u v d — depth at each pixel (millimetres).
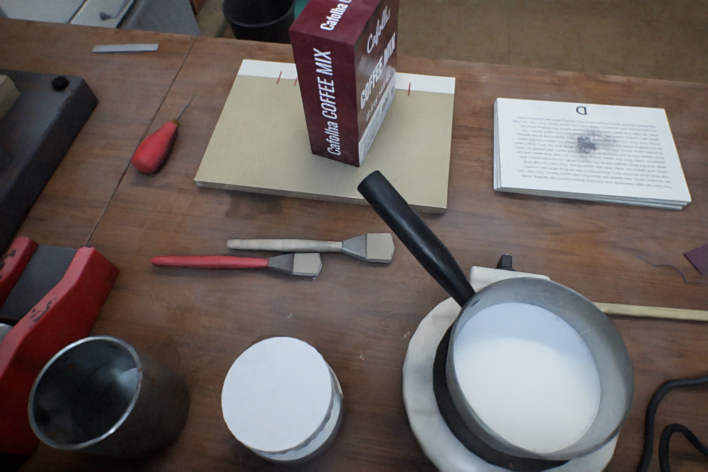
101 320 436
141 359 325
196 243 477
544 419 304
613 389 297
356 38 373
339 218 490
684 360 409
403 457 373
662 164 506
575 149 518
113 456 346
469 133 547
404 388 353
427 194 489
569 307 324
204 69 610
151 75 606
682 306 435
